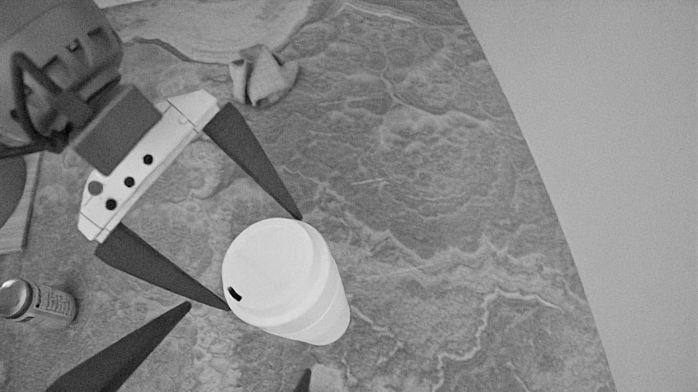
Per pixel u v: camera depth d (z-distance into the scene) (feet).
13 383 1.620
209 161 2.236
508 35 2.357
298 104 2.442
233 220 2.080
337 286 0.977
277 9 2.860
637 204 1.524
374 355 1.805
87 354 1.718
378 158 2.287
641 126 1.439
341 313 1.088
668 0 1.194
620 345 1.696
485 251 2.058
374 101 2.476
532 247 2.077
